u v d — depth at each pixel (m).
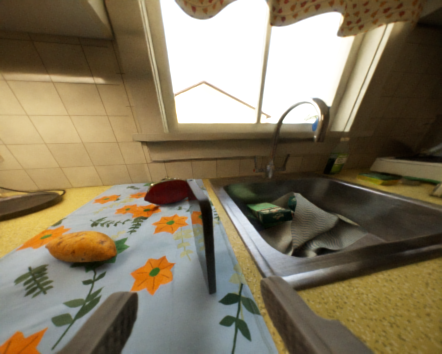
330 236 0.418
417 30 0.499
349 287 0.165
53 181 0.517
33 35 0.345
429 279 0.172
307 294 0.158
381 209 0.429
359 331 0.127
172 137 0.482
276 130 0.510
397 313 0.140
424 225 0.352
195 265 0.197
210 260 0.122
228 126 0.607
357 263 0.193
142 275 0.184
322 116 0.334
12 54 0.353
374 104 0.596
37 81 0.385
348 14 0.452
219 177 0.641
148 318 0.139
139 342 0.123
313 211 0.431
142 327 0.133
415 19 0.443
